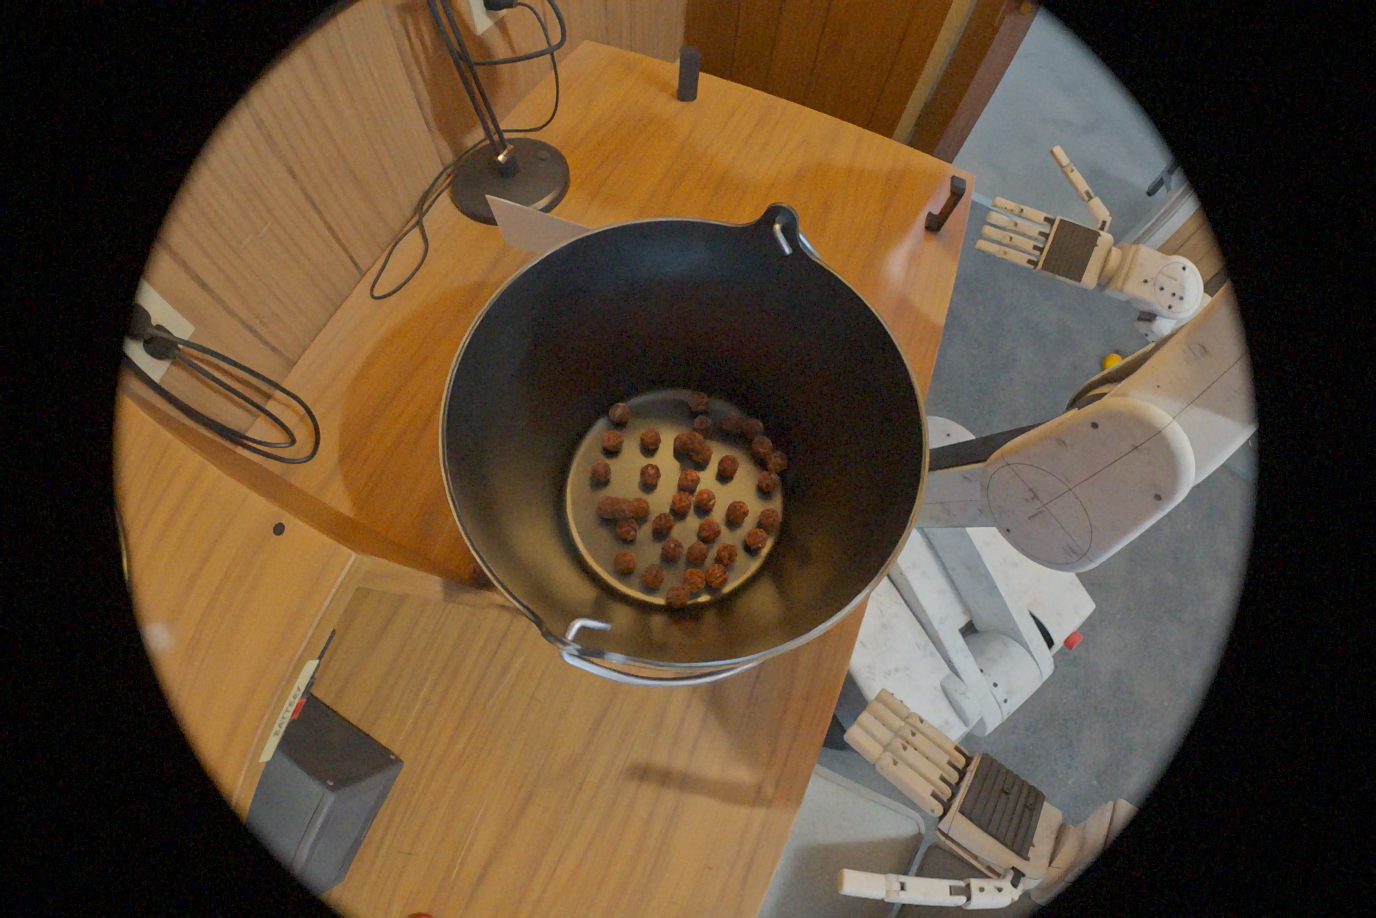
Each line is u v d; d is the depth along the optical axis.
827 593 0.335
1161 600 1.292
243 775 0.200
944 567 0.992
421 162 0.637
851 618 0.511
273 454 0.489
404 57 0.525
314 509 0.357
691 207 0.688
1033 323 1.597
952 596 0.983
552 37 0.759
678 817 0.437
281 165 0.450
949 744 0.376
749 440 0.567
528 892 0.405
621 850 0.424
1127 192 1.930
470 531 0.299
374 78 0.503
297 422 0.543
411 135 0.599
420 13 0.508
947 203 0.675
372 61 0.487
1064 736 1.152
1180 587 1.309
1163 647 1.243
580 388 0.500
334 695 0.450
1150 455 0.362
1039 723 1.162
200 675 0.213
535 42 0.728
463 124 0.676
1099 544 0.446
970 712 0.796
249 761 0.204
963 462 0.659
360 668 0.461
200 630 0.221
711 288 0.448
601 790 0.441
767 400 0.532
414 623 0.480
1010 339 1.565
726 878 0.421
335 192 0.532
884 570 0.301
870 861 0.658
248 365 0.516
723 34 1.474
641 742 0.458
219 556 0.235
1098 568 1.315
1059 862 0.276
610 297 0.436
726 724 0.469
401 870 0.400
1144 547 1.346
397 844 0.409
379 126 0.545
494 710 0.459
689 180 0.706
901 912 0.618
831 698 0.482
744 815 0.441
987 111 2.012
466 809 0.426
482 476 0.354
